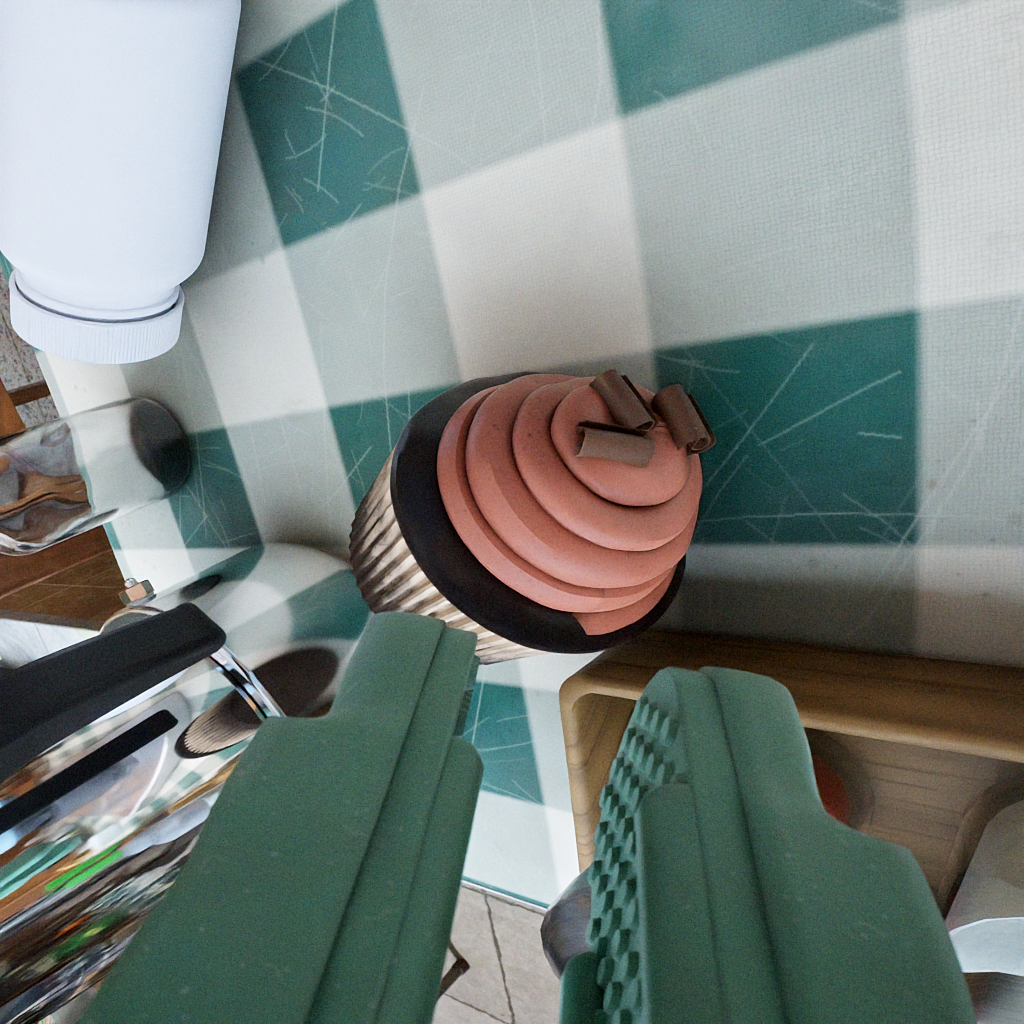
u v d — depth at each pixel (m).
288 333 0.224
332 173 0.189
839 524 0.151
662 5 0.128
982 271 0.117
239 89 0.194
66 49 0.159
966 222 0.115
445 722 0.064
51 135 0.174
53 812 0.185
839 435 0.143
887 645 0.155
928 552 0.142
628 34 0.133
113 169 0.179
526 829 0.257
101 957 0.194
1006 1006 0.102
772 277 0.138
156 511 0.315
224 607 0.224
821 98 0.120
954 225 0.116
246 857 0.051
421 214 0.179
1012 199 0.110
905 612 0.150
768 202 0.133
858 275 0.129
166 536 0.319
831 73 0.117
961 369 0.125
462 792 0.058
